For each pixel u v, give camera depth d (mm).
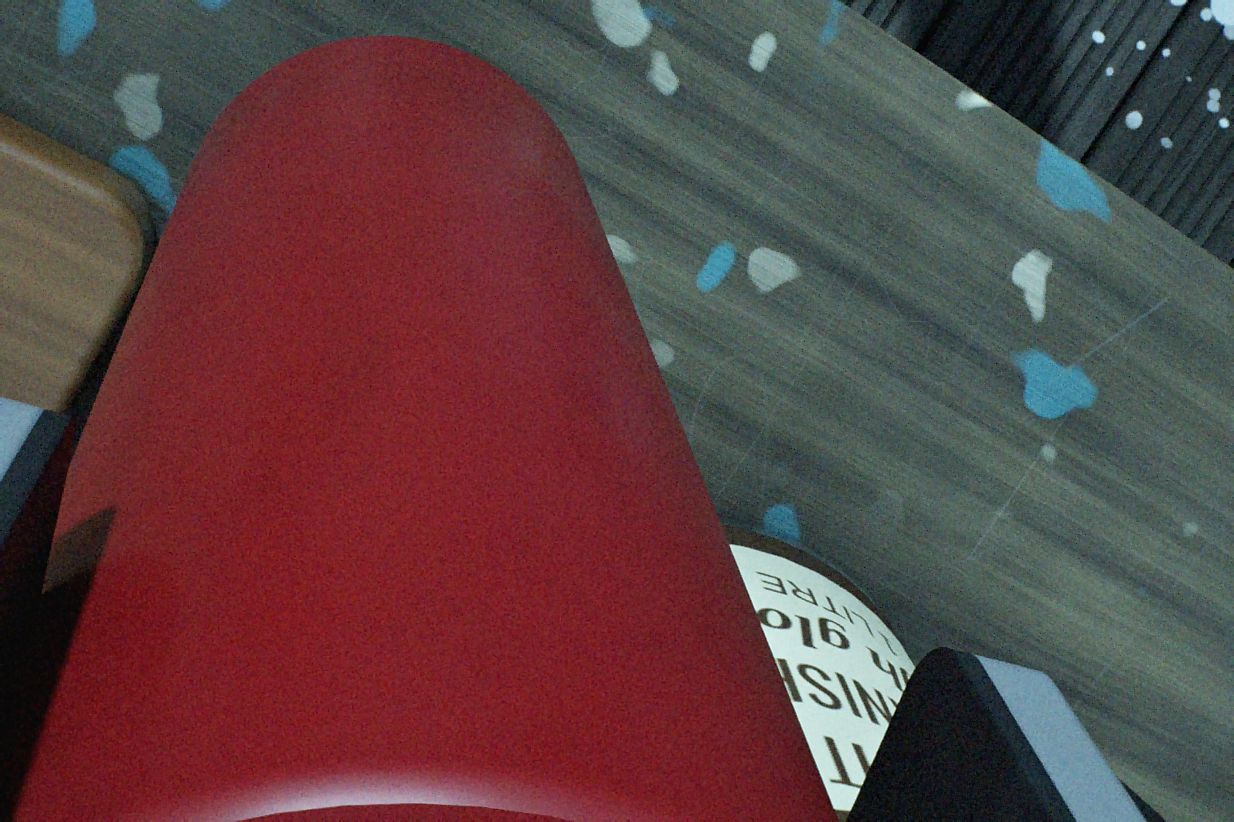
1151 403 302
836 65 271
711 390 290
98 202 252
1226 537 315
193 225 157
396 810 67
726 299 284
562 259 144
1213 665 326
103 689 77
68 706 78
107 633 83
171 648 78
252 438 99
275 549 85
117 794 68
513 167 166
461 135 169
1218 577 318
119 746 72
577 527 92
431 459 95
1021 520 308
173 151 264
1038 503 307
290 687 73
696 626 90
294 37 259
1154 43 1110
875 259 285
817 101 273
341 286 122
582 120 270
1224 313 296
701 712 80
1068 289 291
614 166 273
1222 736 334
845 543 305
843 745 234
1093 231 287
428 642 76
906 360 293
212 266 137
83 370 262
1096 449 304
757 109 272
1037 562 312
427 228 136
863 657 267
